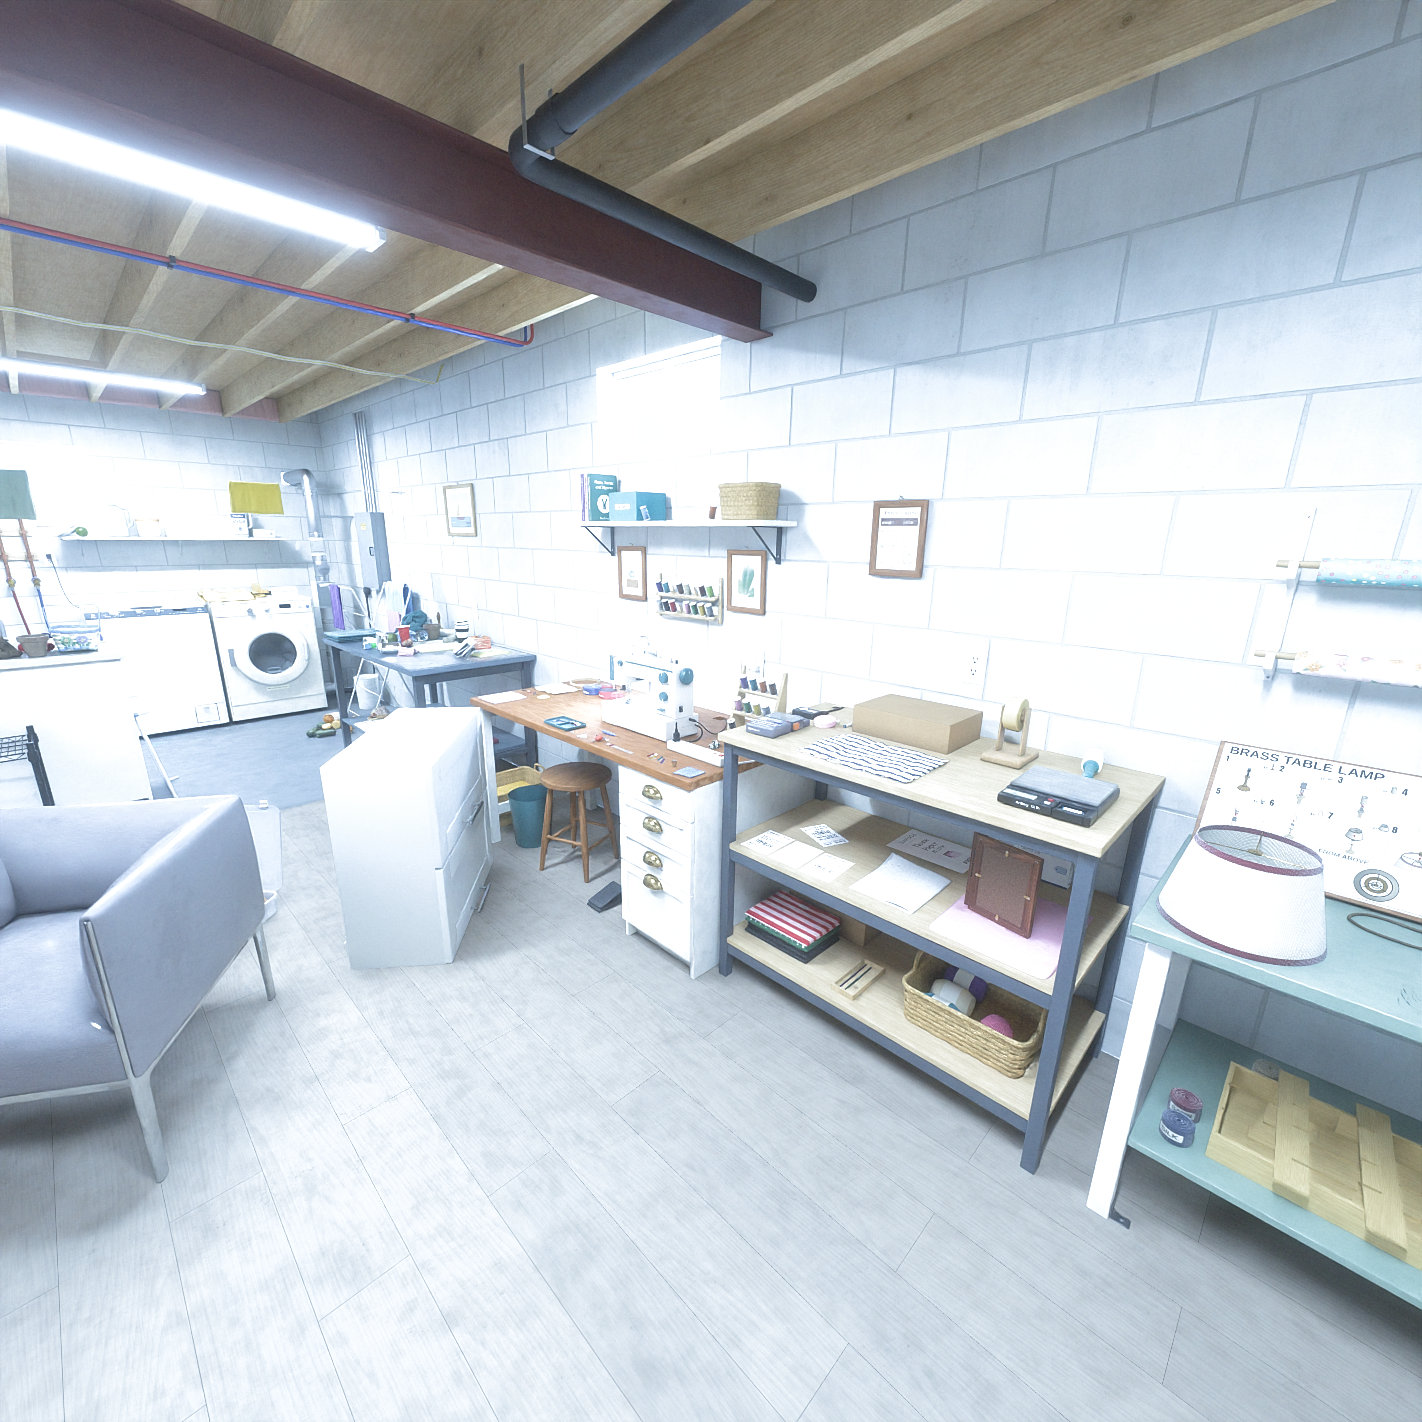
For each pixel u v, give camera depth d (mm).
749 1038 2021
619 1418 1149
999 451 1883
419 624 4606
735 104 1473
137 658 4675
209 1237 1434
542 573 3707
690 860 2146
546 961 2373
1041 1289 1355
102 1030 1443
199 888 1734
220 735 4925
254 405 5449
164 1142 1655
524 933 2537
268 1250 1410
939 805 1570
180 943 1638
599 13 1180
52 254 2674
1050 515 1820
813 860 2052
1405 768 1420
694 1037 2022
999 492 1903
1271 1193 1312
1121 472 1685
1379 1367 1233
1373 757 1453
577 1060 1928
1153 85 1506
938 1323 1294
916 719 1931
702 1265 1391
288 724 5226
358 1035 2014
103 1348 1238
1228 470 1536
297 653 5352
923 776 1713
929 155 1580
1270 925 1191
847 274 2107
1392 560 1314
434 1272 1372
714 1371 1215
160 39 1185
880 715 2015
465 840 2569
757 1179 1579
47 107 1118
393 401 4672
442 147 1539
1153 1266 1400
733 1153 1644
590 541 3335
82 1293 1326
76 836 1820
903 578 2164
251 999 2162
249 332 3066
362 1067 1894
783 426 2386
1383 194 1295
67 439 4775
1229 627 1588
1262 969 1178
